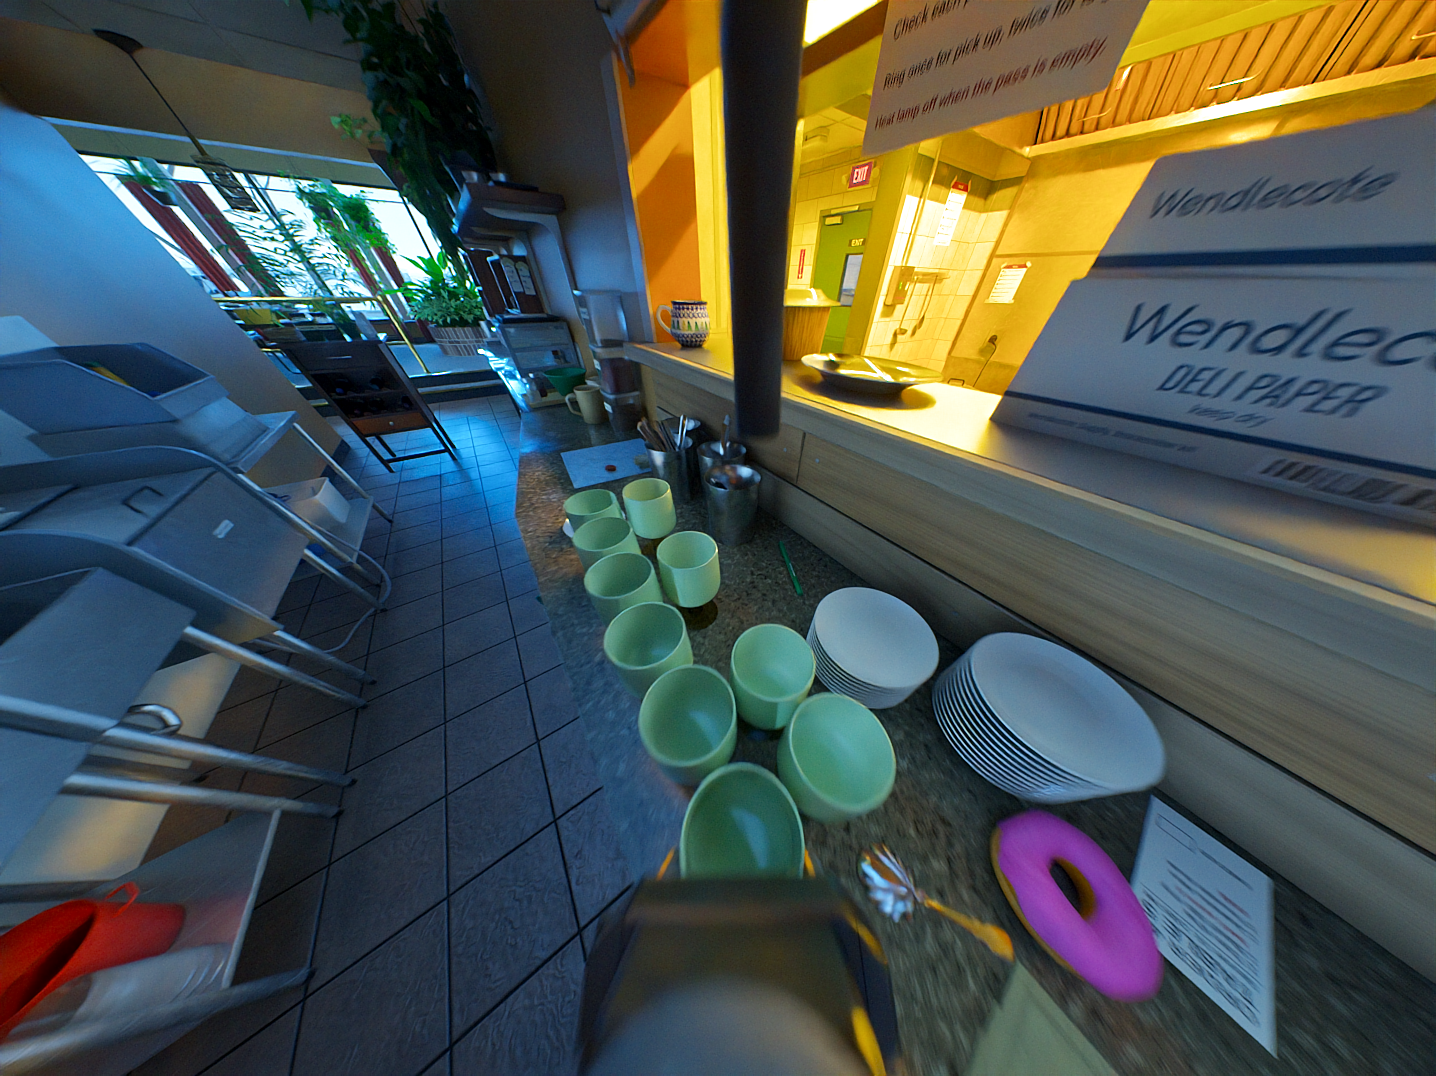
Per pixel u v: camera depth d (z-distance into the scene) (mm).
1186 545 202
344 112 2213
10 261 1343
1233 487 250
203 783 1093
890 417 372
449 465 2976
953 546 388
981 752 303
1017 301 2175
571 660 417
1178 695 279
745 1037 65
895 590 487
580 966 813
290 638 1102
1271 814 260
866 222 3394
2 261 1318
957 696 329
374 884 917
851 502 491
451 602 1719
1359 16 1100
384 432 2668
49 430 1029
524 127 923
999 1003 221
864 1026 84
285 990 743
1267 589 184
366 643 1519
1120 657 301
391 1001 769
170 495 956
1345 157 188
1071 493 241
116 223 1918
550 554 577
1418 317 188
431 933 850
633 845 281
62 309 1438
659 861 273
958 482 297
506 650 1501
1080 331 289
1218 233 227
